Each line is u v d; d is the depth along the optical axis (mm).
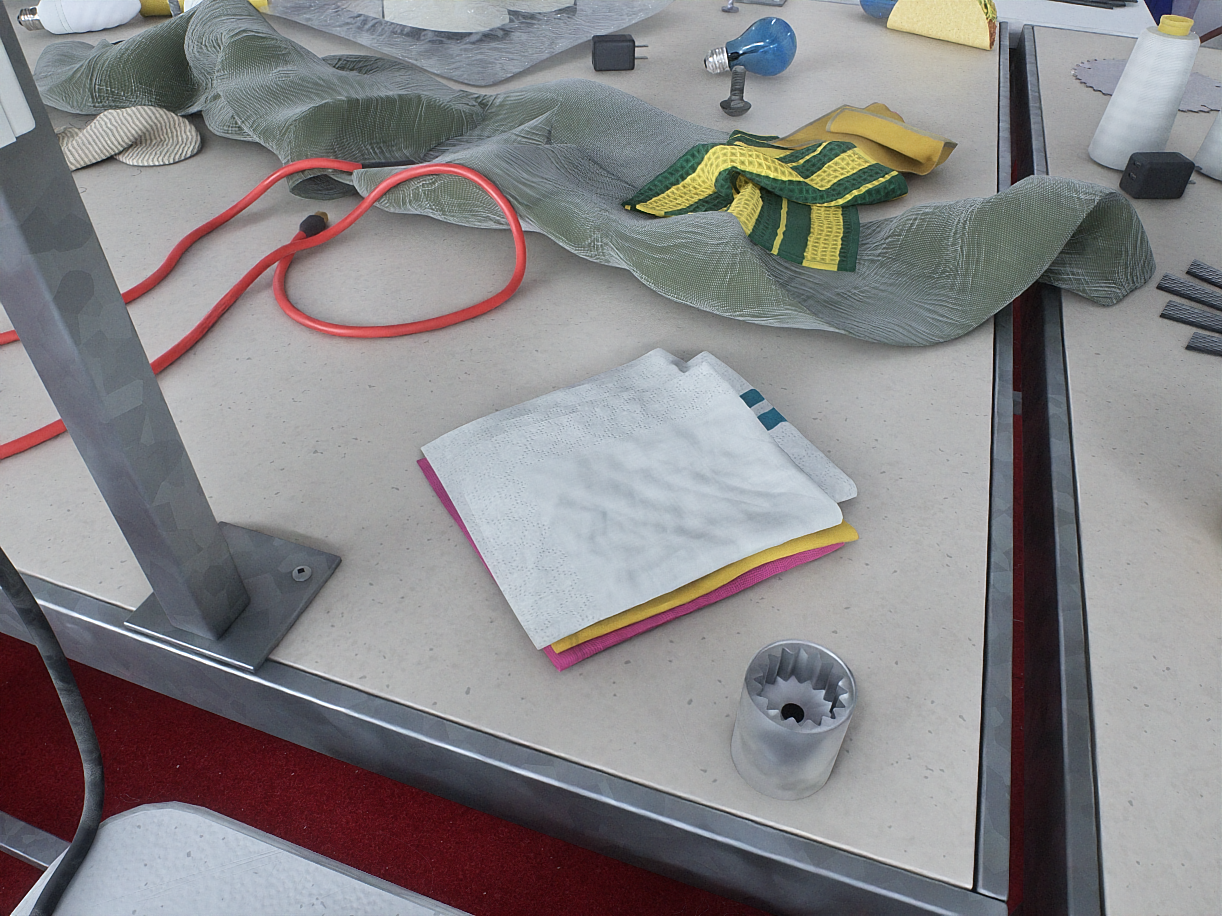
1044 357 548
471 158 624
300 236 630
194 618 356
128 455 294
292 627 377
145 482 304
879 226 654
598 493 418
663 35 1064
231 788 1125
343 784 1132
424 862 1057
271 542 408
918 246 607
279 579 391
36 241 242
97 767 320
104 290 268
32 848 877
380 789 1128
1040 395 533
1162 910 290
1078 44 1077
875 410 498
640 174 713
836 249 629
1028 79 966
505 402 499
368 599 389
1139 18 1226
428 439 474
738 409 459
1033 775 367
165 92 807
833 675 308
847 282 597
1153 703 352
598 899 1027
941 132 831
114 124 748
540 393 506
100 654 400
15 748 1160
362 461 460
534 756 333
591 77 937
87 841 308
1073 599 395
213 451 464
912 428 486
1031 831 351
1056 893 306
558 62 976
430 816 1102
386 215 679
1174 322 577
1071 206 566
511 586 383
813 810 317
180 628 369
